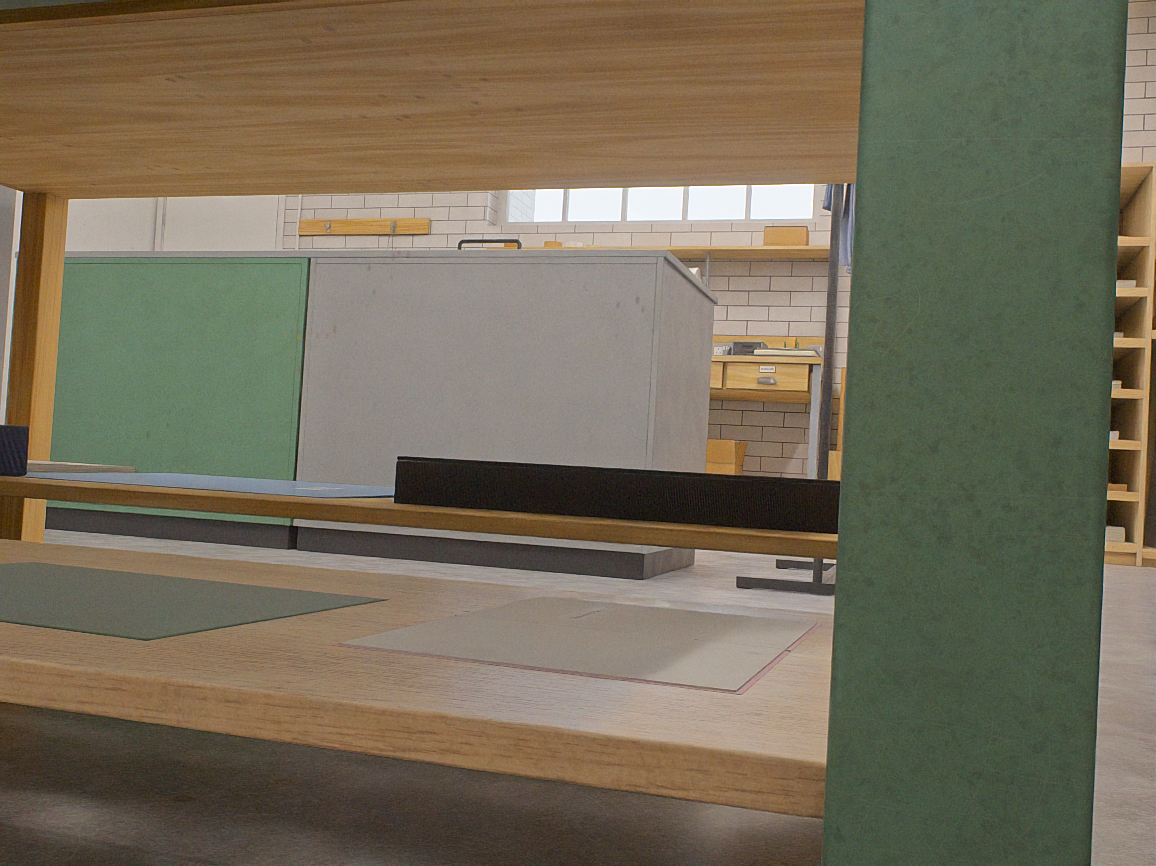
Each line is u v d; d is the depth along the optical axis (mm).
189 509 1224
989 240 311
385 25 1255
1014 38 312
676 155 1692
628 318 2956
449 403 3095
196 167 1929
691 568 3416
